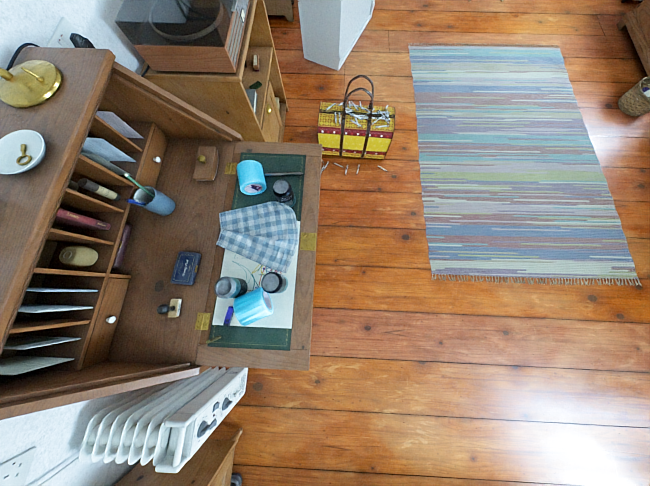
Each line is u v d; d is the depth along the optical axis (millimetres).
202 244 679
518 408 1206
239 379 1066
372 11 2040
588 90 1782
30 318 534
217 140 780
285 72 1852
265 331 612
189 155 764
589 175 1573
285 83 1820
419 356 1277
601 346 1285
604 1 2056
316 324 1326
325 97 1779
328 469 1140
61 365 523
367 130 1374
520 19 2001
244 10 877
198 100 951
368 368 1262
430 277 1396
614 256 1418
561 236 1455
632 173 1581
